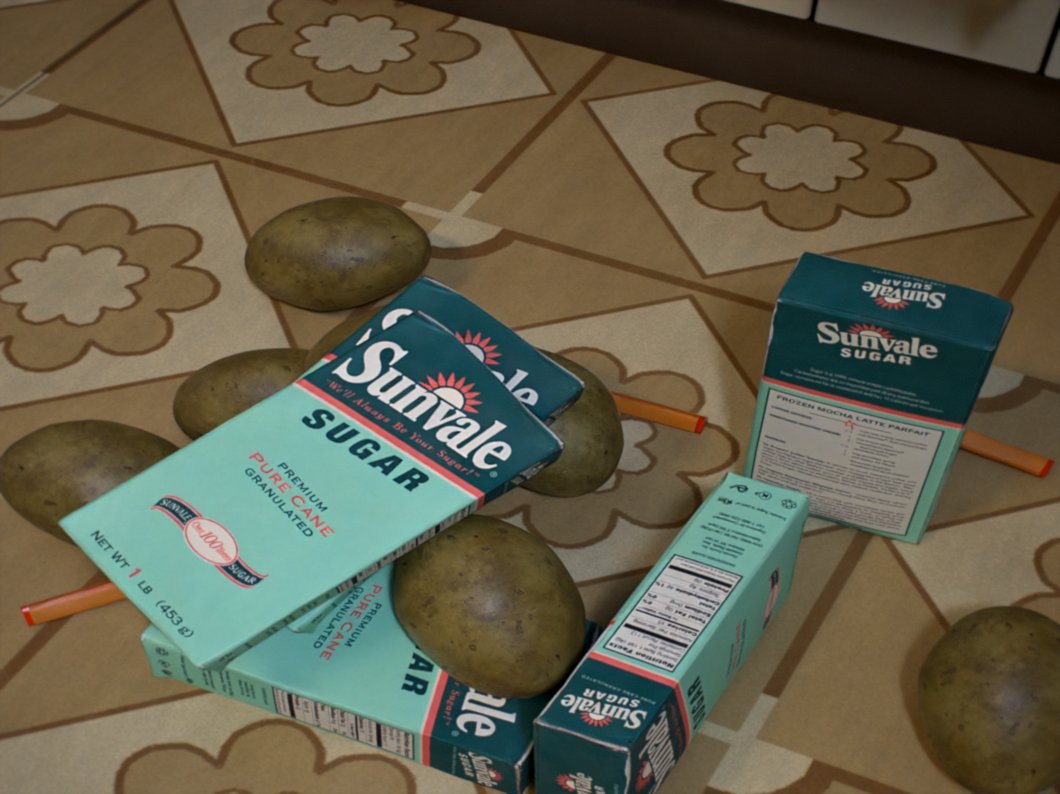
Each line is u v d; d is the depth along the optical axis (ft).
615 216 3.376
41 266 3.258
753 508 2.475
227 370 2.763
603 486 2.878
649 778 2.331
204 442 2.287
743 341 3.129
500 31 3.827
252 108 3.617
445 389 2.323
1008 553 2.784
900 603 2.710
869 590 2.728
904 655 2.640
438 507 2.278
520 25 3.806
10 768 2.486
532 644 2.317
